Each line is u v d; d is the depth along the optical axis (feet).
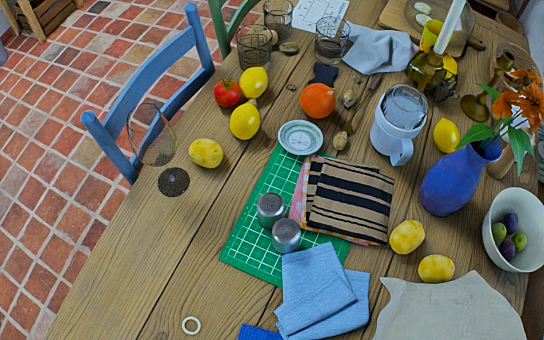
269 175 2.437
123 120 2.307
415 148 2.575
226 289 2.058
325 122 2.676
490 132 1.602
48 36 7.024
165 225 2.254
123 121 2.311
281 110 2.725
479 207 2.330
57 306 4.130
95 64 6.441
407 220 2.160
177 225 2.256
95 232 4.737
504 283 2.032
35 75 6.367
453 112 2.764
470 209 2.323
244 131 2.430
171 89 6.069
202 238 2.218
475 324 1.536
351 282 2.072
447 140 2.408
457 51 3.073
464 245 2.188
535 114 1.281
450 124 2.413
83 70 6.369
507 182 2.434
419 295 1.617
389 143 2.347
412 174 2.464
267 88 2.834
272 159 2.499
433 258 1.995
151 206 2.317
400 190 2.401
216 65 6.359
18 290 4.177
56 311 4.091
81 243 4.641
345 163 2.453
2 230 4.641
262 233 2.233
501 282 2.037
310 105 2.511
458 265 2.119
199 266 2.126
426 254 2.166
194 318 1.945
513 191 2.114
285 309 1.943
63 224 4.768
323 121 2.680
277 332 1.931
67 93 6.078
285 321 1.889
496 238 2.088
